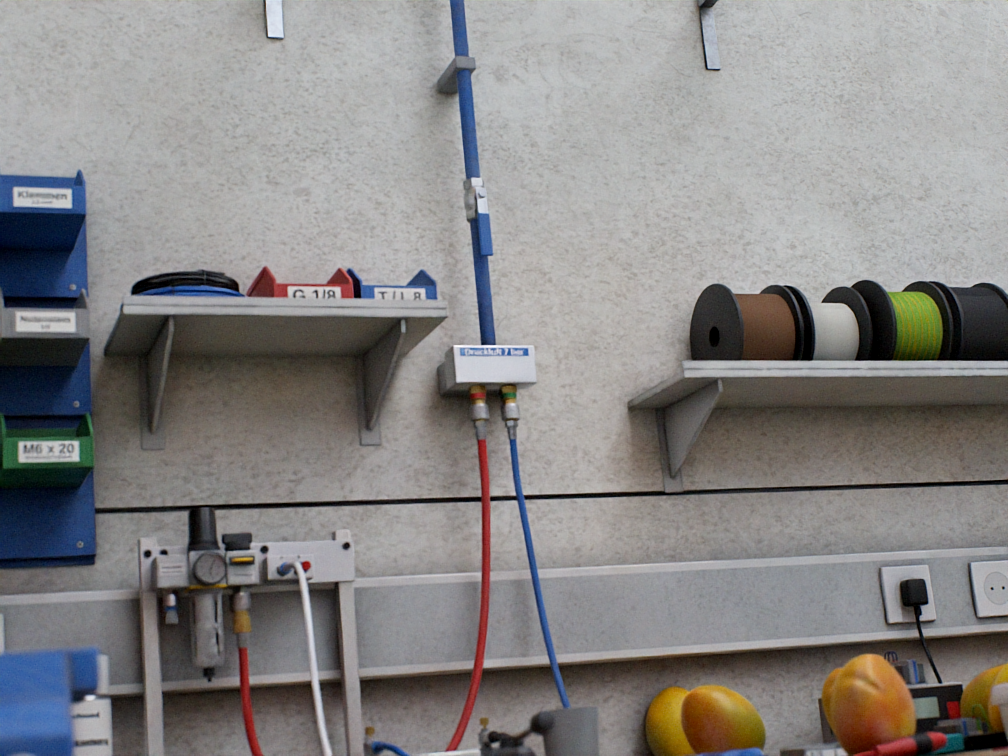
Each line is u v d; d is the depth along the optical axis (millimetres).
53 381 2091
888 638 2383
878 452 2524
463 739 2177
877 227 2635
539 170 2444
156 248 2206
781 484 2449
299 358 2236
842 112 2671
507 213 2406
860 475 2501
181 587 1974
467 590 2177
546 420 2341
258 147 2296
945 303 2407
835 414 2514
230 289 2073
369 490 2222
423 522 2237
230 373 2196
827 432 2501
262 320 2044
